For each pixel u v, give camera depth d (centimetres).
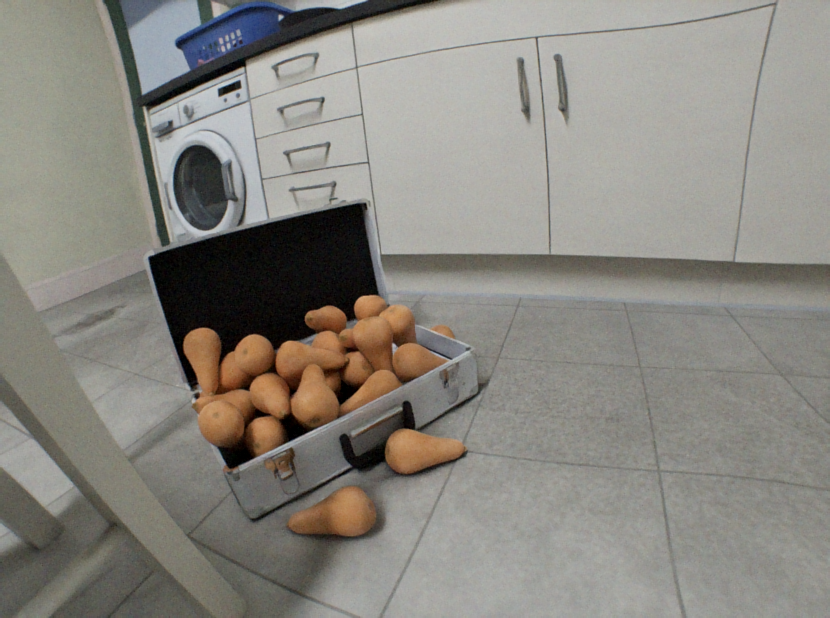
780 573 33.0
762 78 67.6
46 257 184.0
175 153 134.2
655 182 85.3
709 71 70.7
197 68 117.4
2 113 161.7
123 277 231.4
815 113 66.5
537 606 34.7
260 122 119.5
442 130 100.6
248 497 48.0
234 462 56.0
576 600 34.5
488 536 44.7
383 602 37.4
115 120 212.8
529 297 116.4
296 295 78.1
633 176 87.0
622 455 53.5
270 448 53.3
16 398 19.0
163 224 242.8
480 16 84.4
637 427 58.5
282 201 128.3
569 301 111.0
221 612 33.0
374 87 102.0
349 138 111.0
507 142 95.7
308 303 80.0
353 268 85.3
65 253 193.9
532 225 101.9
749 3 64.1
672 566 35.6
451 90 95.3
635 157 85.0
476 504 49.9
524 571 39.1
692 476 46.5
